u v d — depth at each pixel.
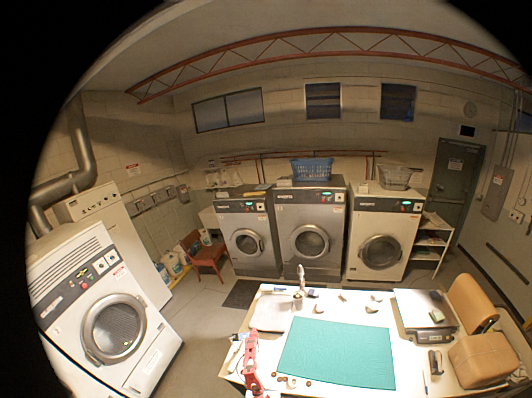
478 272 2.659
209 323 2.144
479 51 1.038
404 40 1.329
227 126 2.880
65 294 0.696
